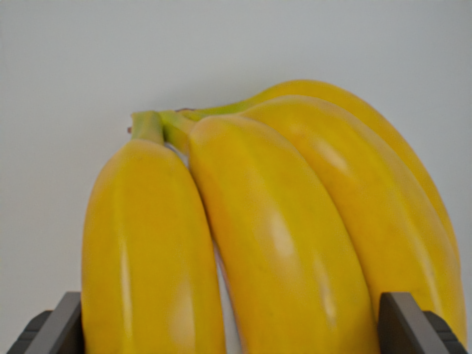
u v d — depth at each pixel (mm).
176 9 195
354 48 210
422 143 222
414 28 214
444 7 215
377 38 211
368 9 209
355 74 212
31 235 197
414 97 218
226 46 200
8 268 197
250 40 202
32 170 194
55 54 189
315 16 205
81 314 133
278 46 204
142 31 194
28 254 198
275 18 202
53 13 187
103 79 194
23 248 197
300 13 204
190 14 196
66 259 201
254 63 203
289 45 205
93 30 190
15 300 200
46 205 196
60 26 188
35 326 133
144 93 197
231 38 200
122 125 197
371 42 211
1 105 188
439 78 219
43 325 125
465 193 230
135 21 193
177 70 198
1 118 189
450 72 220
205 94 202
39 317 137
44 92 190
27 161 193
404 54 214
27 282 199
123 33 192
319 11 205
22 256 198
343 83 211
